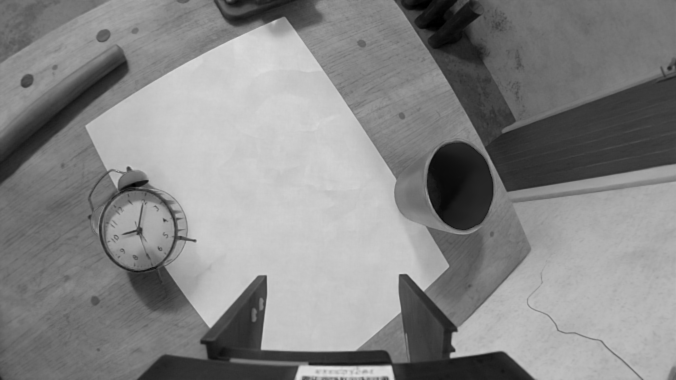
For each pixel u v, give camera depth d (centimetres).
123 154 32.0
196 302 33.1
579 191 55.4
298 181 38.3
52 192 28.7
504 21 144.2
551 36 126.9
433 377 6.8
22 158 27.5
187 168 34.4
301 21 40.8
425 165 33.0
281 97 38.7
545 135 111.1
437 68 47.1
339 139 40.5
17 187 27.0
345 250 39.3
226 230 35.1
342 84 41.6
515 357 31.6
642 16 85.4
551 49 130.9
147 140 33.1
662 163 43.1
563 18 116.2
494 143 155.8
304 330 36.6
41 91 28.8
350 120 41.3
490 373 6.6
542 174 78.9
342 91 41.5
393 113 43.6
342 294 38.6
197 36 36.1
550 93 145.1
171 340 31.6
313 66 40.5
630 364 20.5
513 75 159.4
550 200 62.1
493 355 7.5
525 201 70.1
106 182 31.1
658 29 82.6
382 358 8.6
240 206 35.9
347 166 40.5
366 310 39.3
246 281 35.2
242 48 37.7
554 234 49.7
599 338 25.7
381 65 43.9
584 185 54.8
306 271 37.5
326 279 38.1
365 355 8.8
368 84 42.9
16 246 26.4
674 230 29.2
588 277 34.8
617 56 103.9
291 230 37.5
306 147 39.1
